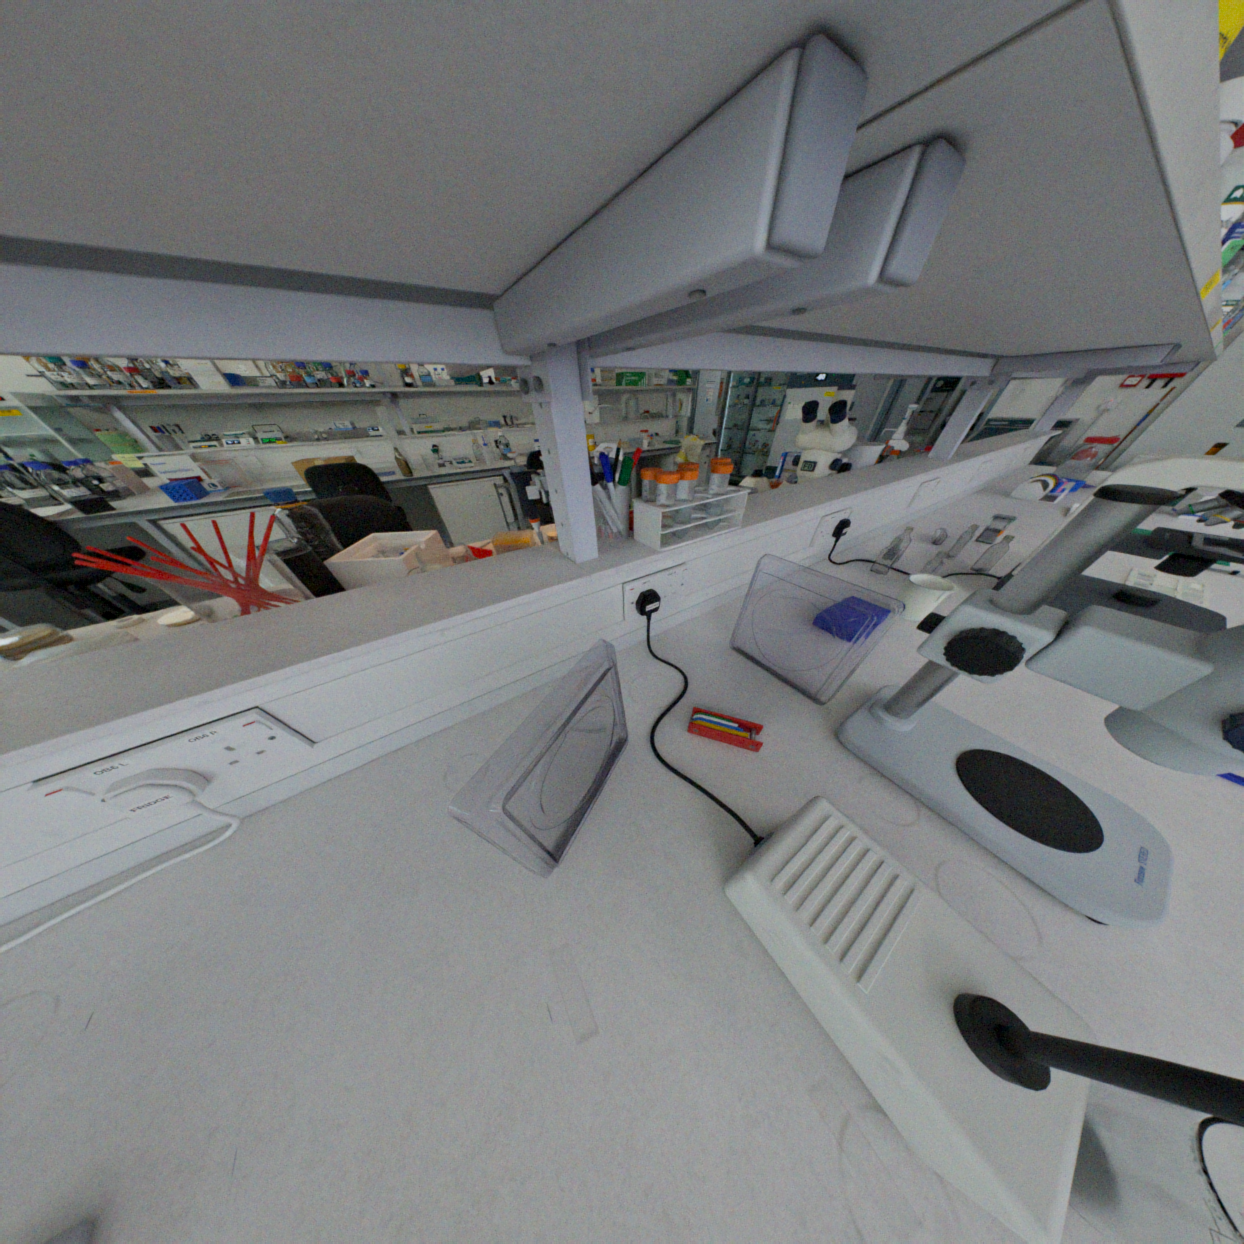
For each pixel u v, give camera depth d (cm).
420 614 35.5
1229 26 17.0
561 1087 22.5
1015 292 29.1
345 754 40.7
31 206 13.1
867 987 19.5
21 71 8.0
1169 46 9.0
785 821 34.0
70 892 32.1
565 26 7.4
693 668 56.9
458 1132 21.2
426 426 432.7
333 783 41.1
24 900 30.2
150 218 14.2
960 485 129.1
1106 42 8.1
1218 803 36.5
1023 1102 16.3
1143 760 40.9
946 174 11.5
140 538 209.9
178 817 33.7
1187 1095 11.3
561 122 9.9
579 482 39.0
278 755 35.0
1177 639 23.3
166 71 8.1
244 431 359.4
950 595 74.9
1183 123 11.7
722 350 41.4
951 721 43.2
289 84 8.5
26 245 18.2
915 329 45.0
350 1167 20.3
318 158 11.1
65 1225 19.0
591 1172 20.0
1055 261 22.2
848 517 82.8
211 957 28.3
